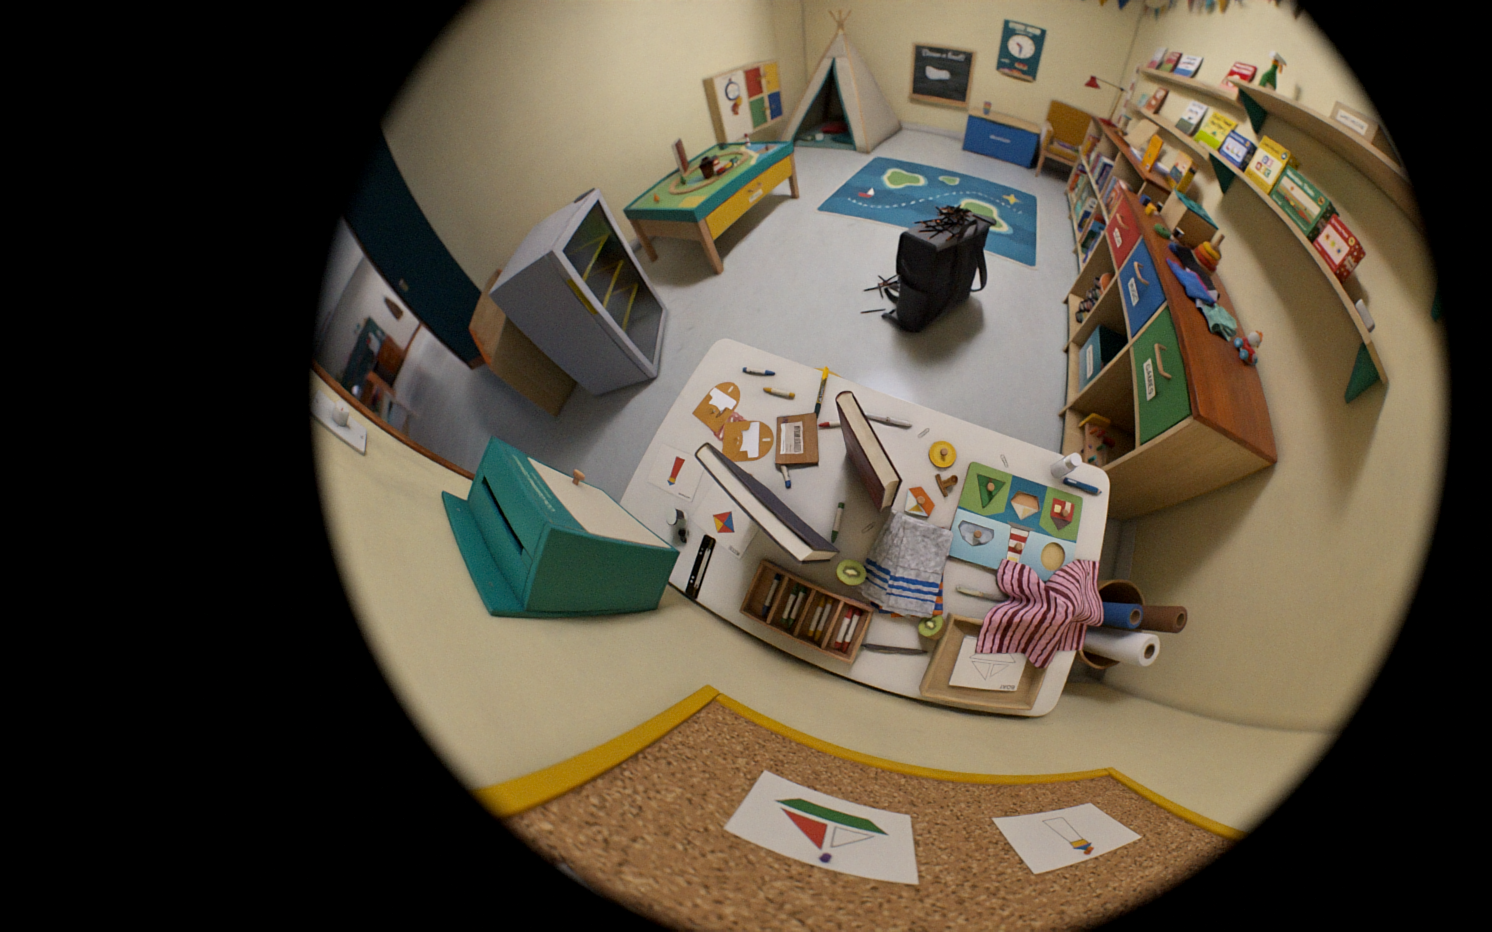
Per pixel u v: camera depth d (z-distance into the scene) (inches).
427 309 26.59
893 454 27.75
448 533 4.46
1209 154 23.42
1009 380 56.19
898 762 8.81
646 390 53.24
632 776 2.72
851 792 6.10
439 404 46.32
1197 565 23.47
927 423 29.20
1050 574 22.19
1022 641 18.80
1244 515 19.05
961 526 24.36
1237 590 15.57
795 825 3.55
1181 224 31.41
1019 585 20.59
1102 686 25.99
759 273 68.21
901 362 57.28
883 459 17.95
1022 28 62.47
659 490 25.06
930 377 55.98
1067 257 76.21
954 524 24.44
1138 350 31.49
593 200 32.71
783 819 3.69
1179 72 26.78
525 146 27.94
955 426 29.11
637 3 21.34
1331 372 9.60
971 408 53.34
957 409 53.19
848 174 93.66
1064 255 76.53
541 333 33.64
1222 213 27.97
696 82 55.30
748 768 5.82
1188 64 22.77
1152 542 34.06
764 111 82.50
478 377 53.25
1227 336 23.26
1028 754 10.69
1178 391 22.41
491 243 35.43
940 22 71.42
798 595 21.41
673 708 7.12
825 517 25.01
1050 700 16.91
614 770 2.50
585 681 5.57
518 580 6.40
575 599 9.03
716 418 28.65
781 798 4.73
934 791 6.80
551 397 47.03
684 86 53.08
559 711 3.23
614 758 2.89
